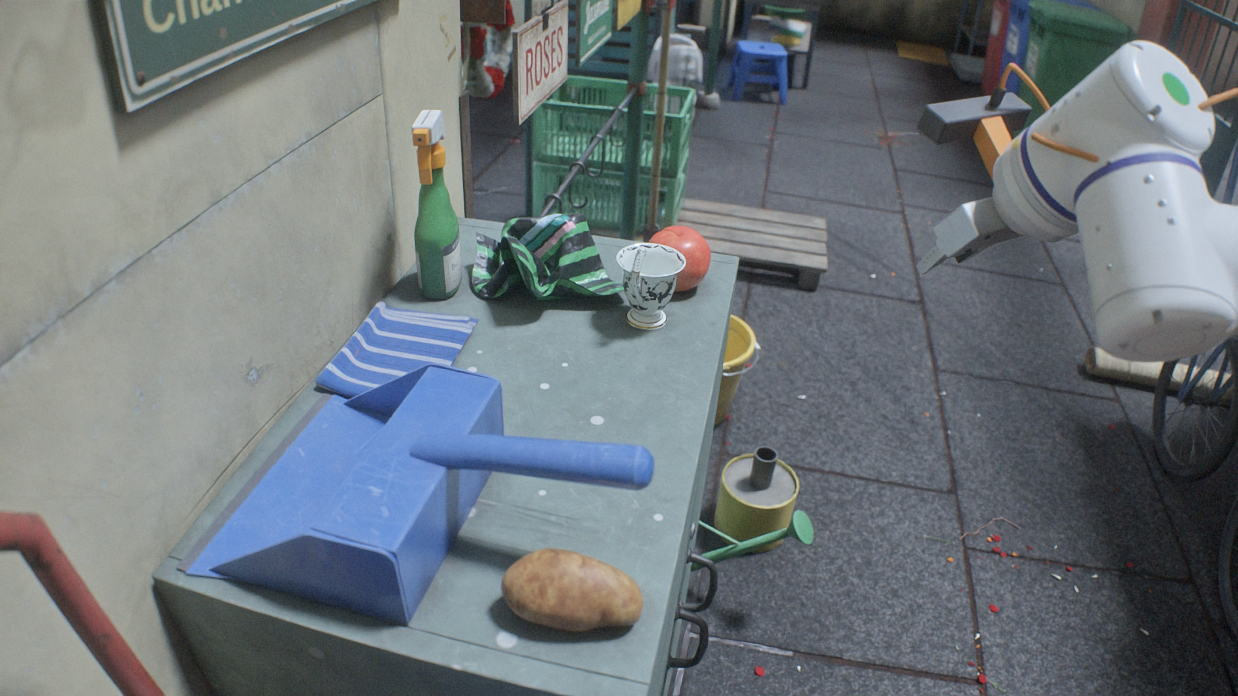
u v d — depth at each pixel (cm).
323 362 85.4
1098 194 52.7
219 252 64.2
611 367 87.1
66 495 50.3
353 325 91.0
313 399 80.0
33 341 45.7
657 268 94.6
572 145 291.6
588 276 101.6
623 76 446.3
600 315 95.5
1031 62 400.0
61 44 43.1
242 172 65.3
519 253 89.8
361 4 76.5
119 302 53.3
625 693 55.0
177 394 61.6
